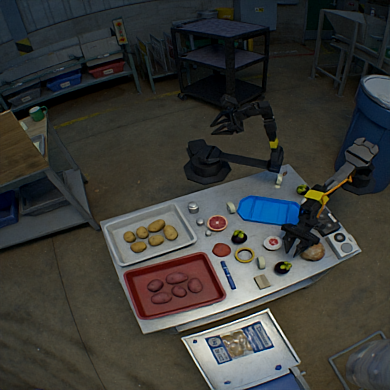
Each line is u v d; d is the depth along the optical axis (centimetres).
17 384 124.9
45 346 149.3
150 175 240.0
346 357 133.9
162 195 225.9
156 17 317.7
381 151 166.5
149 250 113.2
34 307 169.0
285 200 122.0
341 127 266.6
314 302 162.9
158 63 319.6
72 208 197.1
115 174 243.7
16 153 119.4
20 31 255.4
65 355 145.9
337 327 149.2
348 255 104.8
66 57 250.3
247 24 219.4
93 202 226.1
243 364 109.8
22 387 123.7
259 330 118.2
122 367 141.9
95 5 272.2
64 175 200.0
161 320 94.5
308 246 94.6
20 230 187.2
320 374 129.0
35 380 129.7
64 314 166.3
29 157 125.0
